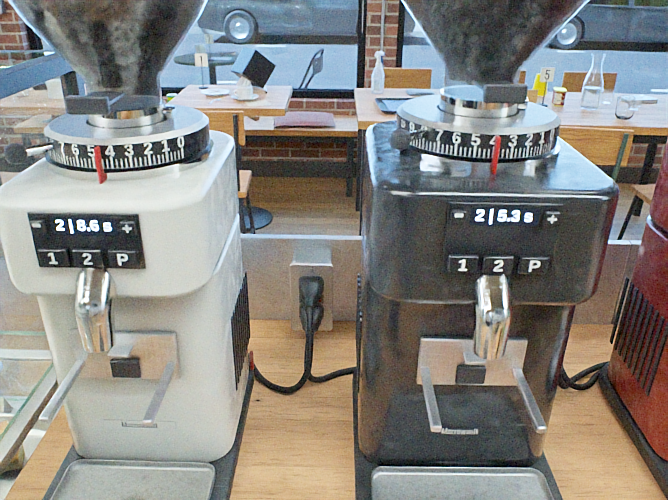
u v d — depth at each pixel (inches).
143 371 20.93
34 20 17.52
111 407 21.98
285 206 147.71
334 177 167.75
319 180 165.70
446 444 22.58
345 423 26.78
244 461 24.64
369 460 23.41
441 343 20.26
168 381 19.86
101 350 18.02
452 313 20.01
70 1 16.31
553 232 17.06
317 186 161.23
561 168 18.66
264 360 30.97
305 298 29.56
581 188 16.99
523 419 22.00
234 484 23.53
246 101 121.62
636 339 25.48
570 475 24.11
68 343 20.74
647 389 24.44
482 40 17.58
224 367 22.13
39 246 17.45
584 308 33.92
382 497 21.82
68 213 16.99
